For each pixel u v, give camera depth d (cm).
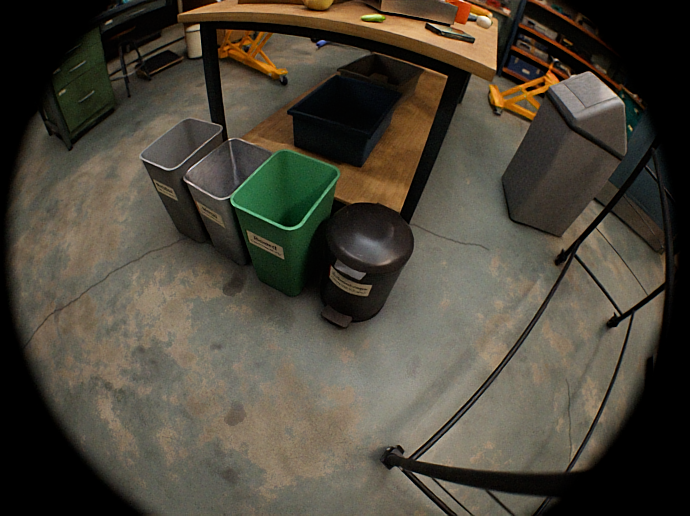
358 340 94.9
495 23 115.4
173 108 166.3
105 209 113.3
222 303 96.7
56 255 94.8
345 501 63.6
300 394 82.8
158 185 86.7
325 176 84.8
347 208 80.4
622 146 79.6
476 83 245.6
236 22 64.1
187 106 167.8
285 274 87.9
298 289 98.2
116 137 146.4
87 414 62.7
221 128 88.3
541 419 79.6
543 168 107.3
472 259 118.6
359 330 97.0
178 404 74.4
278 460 69.7
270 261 85.8
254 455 69.5
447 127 64.7
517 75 267.1
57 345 73.1
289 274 87.1
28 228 99.4
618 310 95.0
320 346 92.5
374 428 78.5
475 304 106.5
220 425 73.3
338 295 86.9
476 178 150.7
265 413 77.9
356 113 134.3
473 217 132.9
